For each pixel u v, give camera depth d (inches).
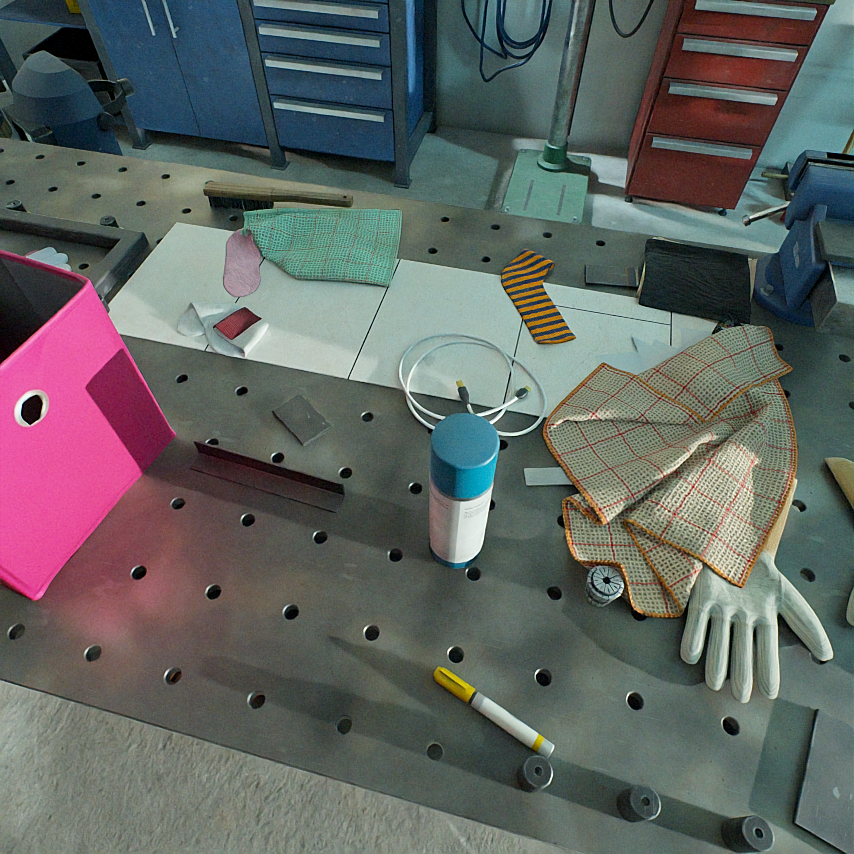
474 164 112.02
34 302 28.44
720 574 28.41
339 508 31.29
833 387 36.27
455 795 23.73
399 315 39.71
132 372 29.17
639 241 44.61
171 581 28.92
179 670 26.86
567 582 28.94
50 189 48.62
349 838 50.53
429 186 107.70
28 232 44.64
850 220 37.24
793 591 27.92
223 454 32.43
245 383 36.32
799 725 25.26
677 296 40.25
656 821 23.24
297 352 37.71
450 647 27.11
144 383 30.29
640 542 29.93
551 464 32.94
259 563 29.47
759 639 26.76
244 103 102.43
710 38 81.99
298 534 30.40
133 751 54.33
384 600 28.39
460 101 115.61
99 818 51.31
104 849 50.03
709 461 31.71
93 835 50.60
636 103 108.22
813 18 76.51
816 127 104.16
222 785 52.78
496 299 40.66
